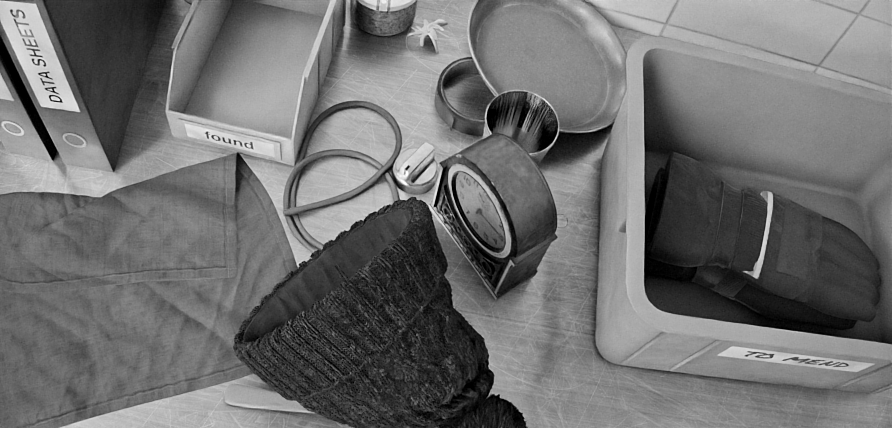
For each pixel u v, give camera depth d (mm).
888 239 872
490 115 834
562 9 971
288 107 884
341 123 888
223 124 813
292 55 915
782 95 805
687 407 797
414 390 665
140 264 787
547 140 840
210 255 801
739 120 850
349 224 838
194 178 819
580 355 808
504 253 755
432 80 928
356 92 908
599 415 783
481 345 704
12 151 817
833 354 658
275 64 907
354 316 635
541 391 787
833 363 722
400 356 660
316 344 648
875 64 966
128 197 797
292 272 731
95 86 735
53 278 767
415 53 941
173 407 733
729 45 996
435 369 666
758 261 784
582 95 932
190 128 827
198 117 813
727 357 739
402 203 678
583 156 909
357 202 850
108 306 765
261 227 823
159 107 869
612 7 977
